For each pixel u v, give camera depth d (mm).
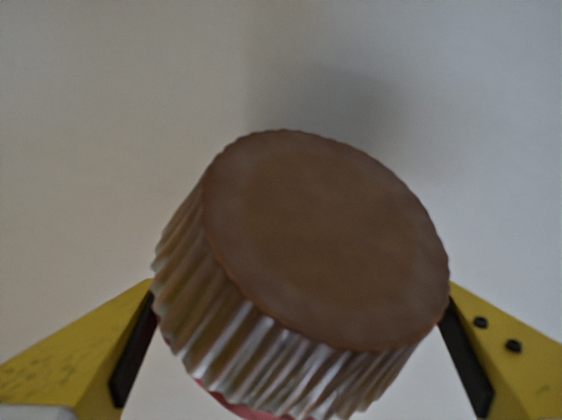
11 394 71
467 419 167
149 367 149
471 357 81
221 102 119
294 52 116
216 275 74
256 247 77
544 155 131
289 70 118
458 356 86
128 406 154
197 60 115
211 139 123
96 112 118
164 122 120
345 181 97
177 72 116
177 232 87
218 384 82
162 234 103
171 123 121
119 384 80
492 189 134
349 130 124
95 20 110
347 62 118
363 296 78
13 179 123
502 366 74
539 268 145
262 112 121
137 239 132
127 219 130
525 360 75
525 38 119
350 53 117
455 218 136
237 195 83
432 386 160
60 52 112
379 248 87
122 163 124
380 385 86
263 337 73
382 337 74
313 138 103
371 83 120
